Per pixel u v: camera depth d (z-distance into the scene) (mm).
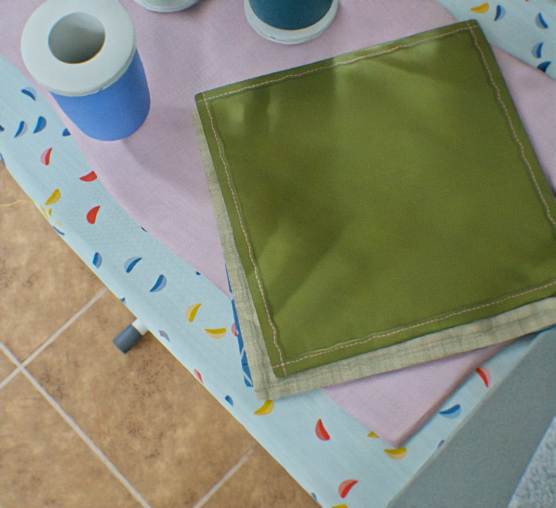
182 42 654
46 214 620
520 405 543
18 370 1450
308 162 613
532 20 646
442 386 560
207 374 573
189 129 630
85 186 620
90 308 1477
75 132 633
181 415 1411
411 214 597
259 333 575
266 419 560
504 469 531
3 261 1513
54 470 1392
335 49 645
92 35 559
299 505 1356
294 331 573
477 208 596
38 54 531
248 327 577
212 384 572
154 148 626
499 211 594
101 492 1377
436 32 643
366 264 587
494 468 532
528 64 633
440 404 556
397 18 651
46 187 622
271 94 631
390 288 580
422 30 646
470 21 646
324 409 561
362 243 592
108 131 586
